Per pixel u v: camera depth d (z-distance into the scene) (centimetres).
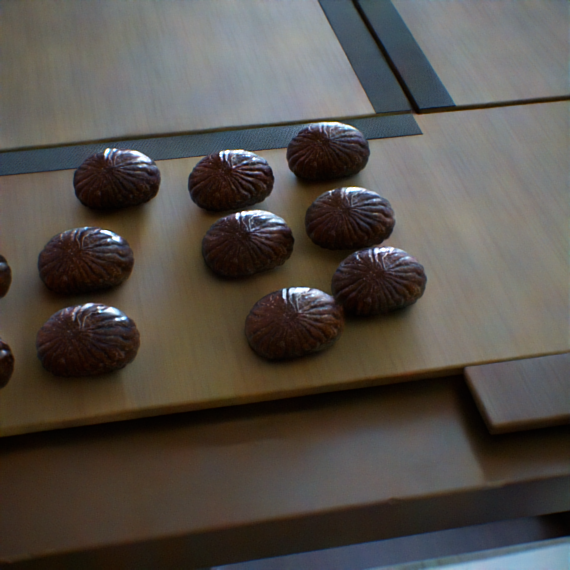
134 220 55.2
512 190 57.7
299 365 47.9
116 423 47.3
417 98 64.1
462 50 68.5
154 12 71.3
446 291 51.7
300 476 45.4
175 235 54.4
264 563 109.0
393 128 61.7
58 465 45.6
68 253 49.7
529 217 56.1
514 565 23.9
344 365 48.0
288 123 62.2
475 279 52.4
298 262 53.1
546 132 61.9
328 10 71.9
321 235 52.7
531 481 45.6
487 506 46.0
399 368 47.9
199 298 51.0
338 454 46.3
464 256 53.7
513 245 54.4
